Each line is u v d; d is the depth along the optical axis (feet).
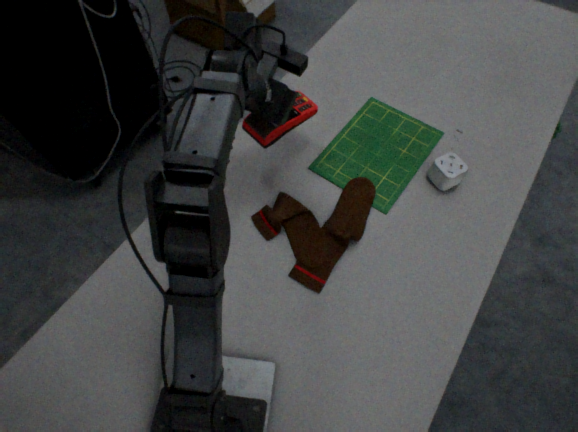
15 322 5.259
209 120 1.507
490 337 5.060
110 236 5.904
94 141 5.657
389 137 3.107
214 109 1.536
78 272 5.614
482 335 5.075
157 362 2.275
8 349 5.080
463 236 2.659
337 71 3.525
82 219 6.064
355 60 3.597
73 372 2.254
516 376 4.817
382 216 2.749
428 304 2.424
